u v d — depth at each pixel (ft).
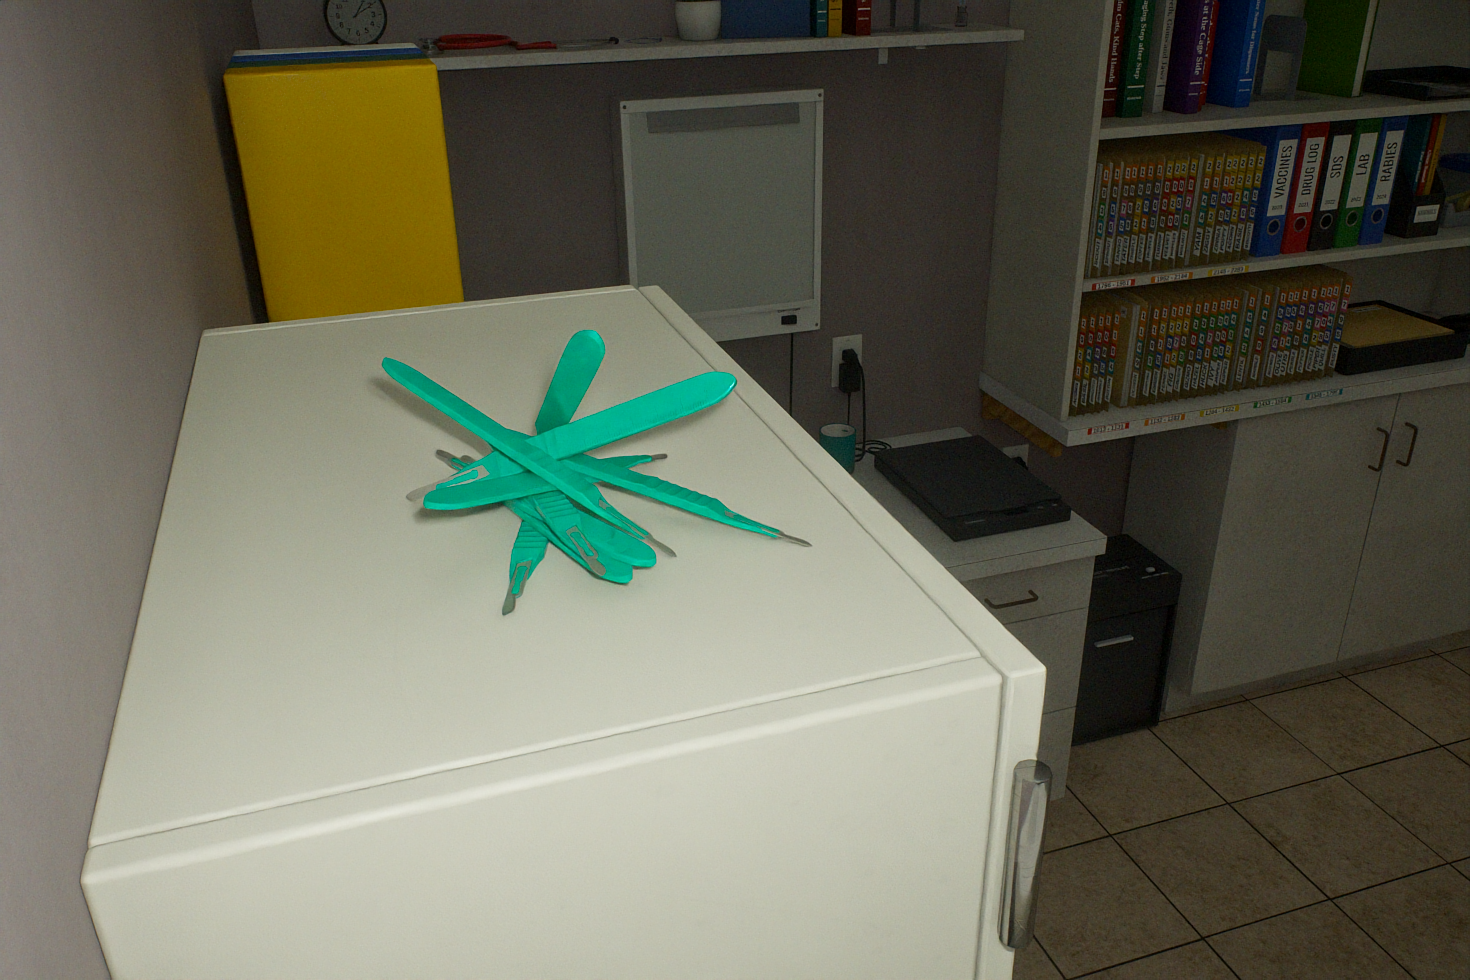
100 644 1.137
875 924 1.262
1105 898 8.075
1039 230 8.038
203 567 1.404
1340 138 8.062
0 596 0.873
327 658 1.225
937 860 1.253
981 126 8.262
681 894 1.156
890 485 8.274
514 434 1.482
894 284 8.540
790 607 1.301
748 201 7.662
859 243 8.323
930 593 1.340
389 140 3.353
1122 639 9.196
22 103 1.165
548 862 1.088
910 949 1.296
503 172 7.361
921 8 7.789
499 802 1.044
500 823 1.054
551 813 1.067
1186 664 9.554
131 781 1.053
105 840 0.990
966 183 8.401
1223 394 8.565
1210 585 9.146
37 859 0.864
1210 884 8.177
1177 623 9.586
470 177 7.311
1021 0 7.834
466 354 2.082
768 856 1.173
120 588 1.256
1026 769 1.226
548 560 1.406
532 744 1.093
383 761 1.073
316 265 3.425
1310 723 9.773
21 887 0.822
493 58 6.464
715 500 1.473
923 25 7.685
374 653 1.232
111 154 1.599
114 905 0.964
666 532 1.465
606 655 1.222
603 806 1.083
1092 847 8.518
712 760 1.102
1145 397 8.338
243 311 3.159
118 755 1.087
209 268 2.532
